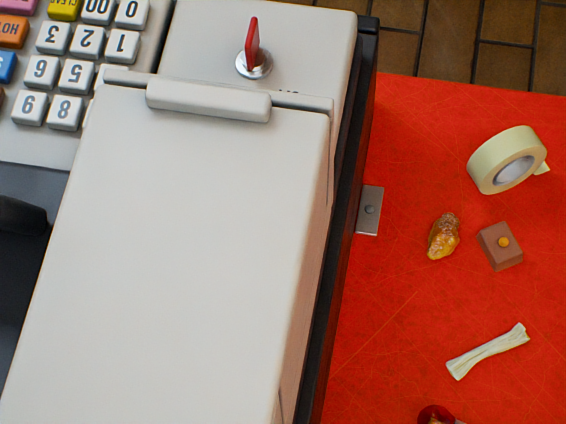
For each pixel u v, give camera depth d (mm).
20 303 595
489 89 857
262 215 539
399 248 797
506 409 741
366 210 807
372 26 760
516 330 759
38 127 673
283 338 510
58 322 517
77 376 504
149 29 704
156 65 706
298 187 545
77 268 529
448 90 857
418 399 746
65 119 664
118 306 519
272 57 690
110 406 497
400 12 2033
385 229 805
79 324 516
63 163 661
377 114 850
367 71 741
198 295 520
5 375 577
